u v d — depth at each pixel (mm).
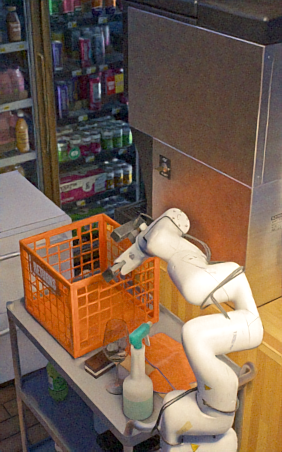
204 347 1396
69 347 2161
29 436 3012
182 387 2029
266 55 1725
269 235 2025
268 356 1999
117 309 2373
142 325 1844
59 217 3016
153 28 2067
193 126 2038
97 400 1996
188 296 1473
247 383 2125
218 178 2009
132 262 1851
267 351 1996
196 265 1505
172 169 2191
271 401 2047
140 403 1892
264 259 2057
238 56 1796
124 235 1842
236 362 2142
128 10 2148
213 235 2107
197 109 2000
